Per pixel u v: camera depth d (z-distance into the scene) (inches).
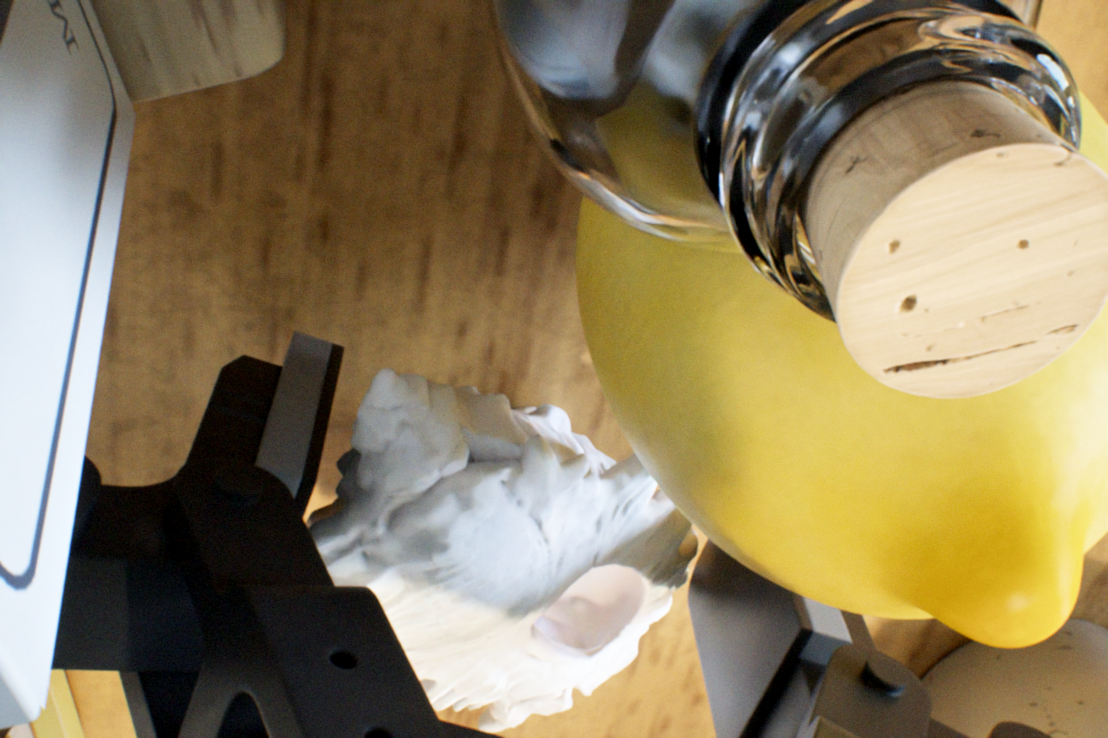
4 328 3.39
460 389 6.74
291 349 6.76
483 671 7.27
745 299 4.82
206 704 4.87
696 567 7.84
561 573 6.74
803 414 4.70
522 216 7.13
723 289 4.88
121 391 7.36
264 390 6.65
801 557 5.00
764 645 6.61
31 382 3.49
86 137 4.56
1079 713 8.77
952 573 4.54
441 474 6.22
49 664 3.17
